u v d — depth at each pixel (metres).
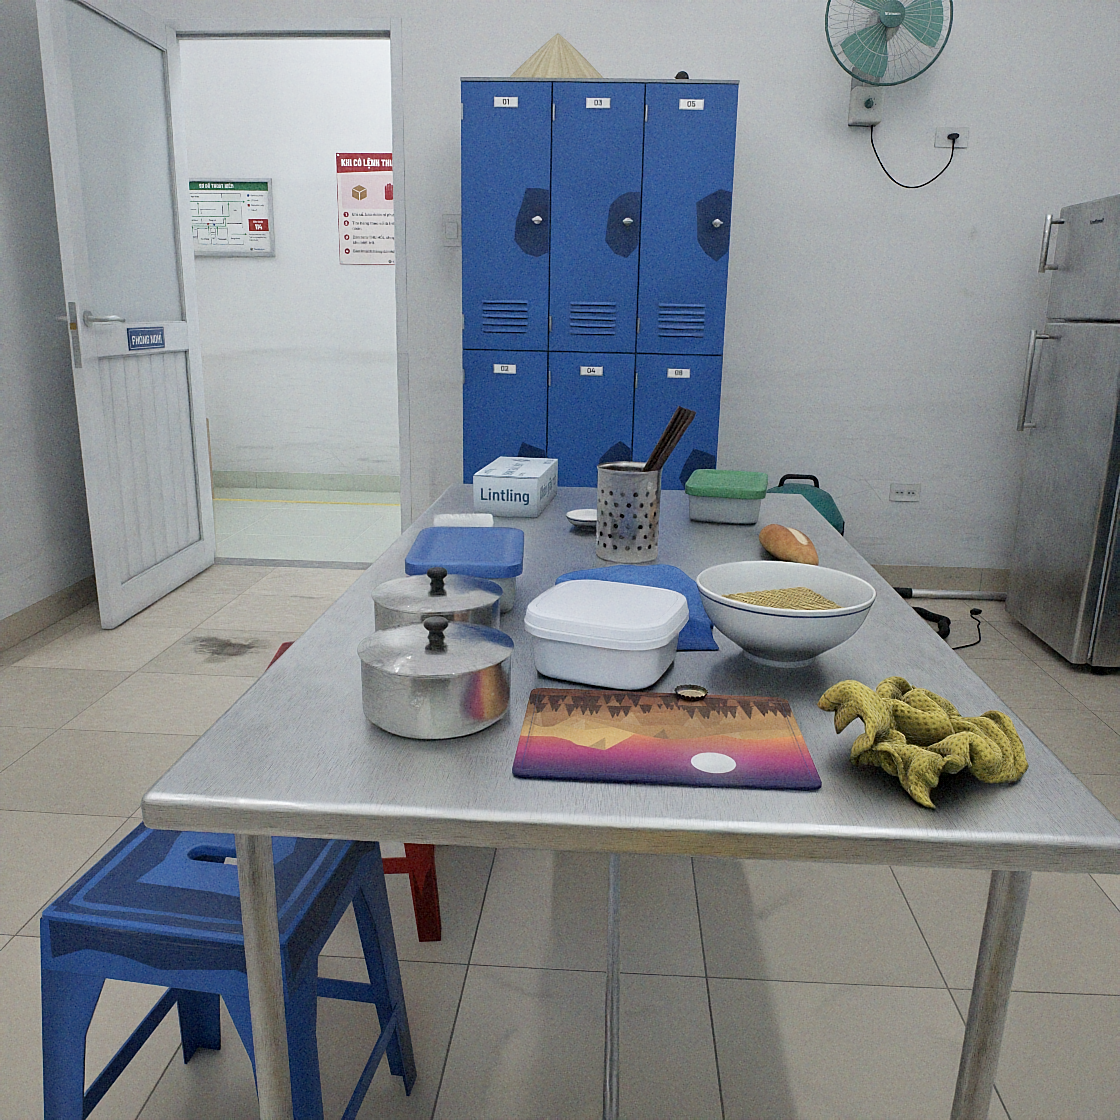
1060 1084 1.337
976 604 3.628
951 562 3.781
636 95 2.988
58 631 3.109
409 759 0.742
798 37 3.322
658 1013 1.467
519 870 1.839
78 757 2.249
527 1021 1.445
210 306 5.375
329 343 5.393
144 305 3.300
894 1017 1.466
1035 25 3.268
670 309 3.153
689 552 1.407
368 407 5.477
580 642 0.872
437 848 1.908
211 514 4.010
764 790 0.706
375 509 5.102
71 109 2.769
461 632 0.828
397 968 1.264
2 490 2.897
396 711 0.766
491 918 1.691
